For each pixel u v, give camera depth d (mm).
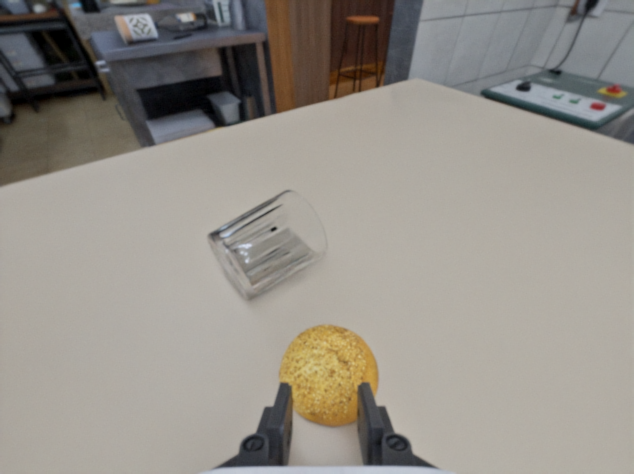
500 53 1037
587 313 261
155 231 342
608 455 185
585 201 385
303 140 517
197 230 343
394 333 248
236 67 2043
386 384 218
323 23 1638
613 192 401
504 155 477
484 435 194
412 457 106
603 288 282
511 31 996
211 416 202
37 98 3284
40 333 247
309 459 185
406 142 511
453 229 344
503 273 295
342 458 185
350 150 489
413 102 658
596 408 205
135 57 1264
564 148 496
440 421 200
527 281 288
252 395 212
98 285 284
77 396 211
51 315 260
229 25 1651
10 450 187
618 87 969
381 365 228
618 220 357
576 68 1090
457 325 253
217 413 203
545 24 1094
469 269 299
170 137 1732
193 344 240
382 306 267
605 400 209
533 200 387
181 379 220
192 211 369
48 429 196
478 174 434
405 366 227
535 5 986
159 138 1696
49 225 350
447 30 820
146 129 1470
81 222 354
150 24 1287
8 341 242
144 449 188
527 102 858
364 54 3569
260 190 403
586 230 343
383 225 349
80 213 367
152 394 212
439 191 402
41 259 309
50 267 301
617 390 214
